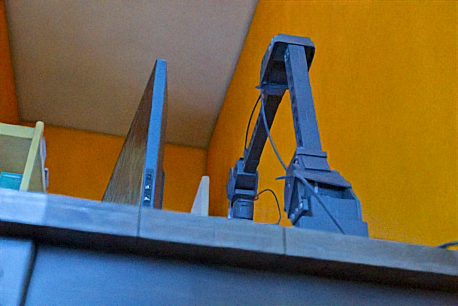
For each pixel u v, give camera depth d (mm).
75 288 460
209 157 4055
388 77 1209
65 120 3929
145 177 796
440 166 958
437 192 958
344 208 728
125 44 3198
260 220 2229
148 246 475
